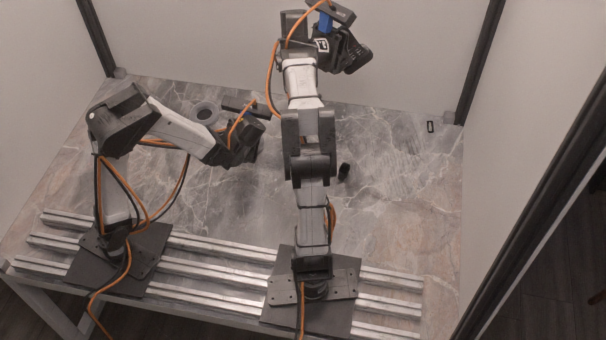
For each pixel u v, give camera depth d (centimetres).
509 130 96.4
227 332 191.8
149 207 136.3
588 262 205.9
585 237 212.8
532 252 71.8
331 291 115.7
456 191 137.2
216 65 157.3
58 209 136.5
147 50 158.6
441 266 124.0
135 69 166.2
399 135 149.7
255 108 126.6
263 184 140.0
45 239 128.1
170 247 128.8
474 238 112.3
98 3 148.4
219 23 144.7
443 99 148.8
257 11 138.9
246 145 120.1
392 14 130.8
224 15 142.2
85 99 157.9
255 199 137.1
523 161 84.0
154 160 146.0
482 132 121.9
